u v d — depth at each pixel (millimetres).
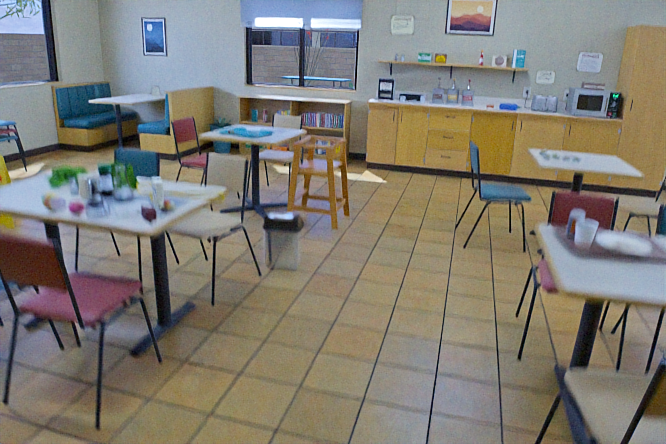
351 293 3299
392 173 6532
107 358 2509
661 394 1292
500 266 3801
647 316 3116
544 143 5975
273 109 7351
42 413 2104
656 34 5305
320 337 2783
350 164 6944
